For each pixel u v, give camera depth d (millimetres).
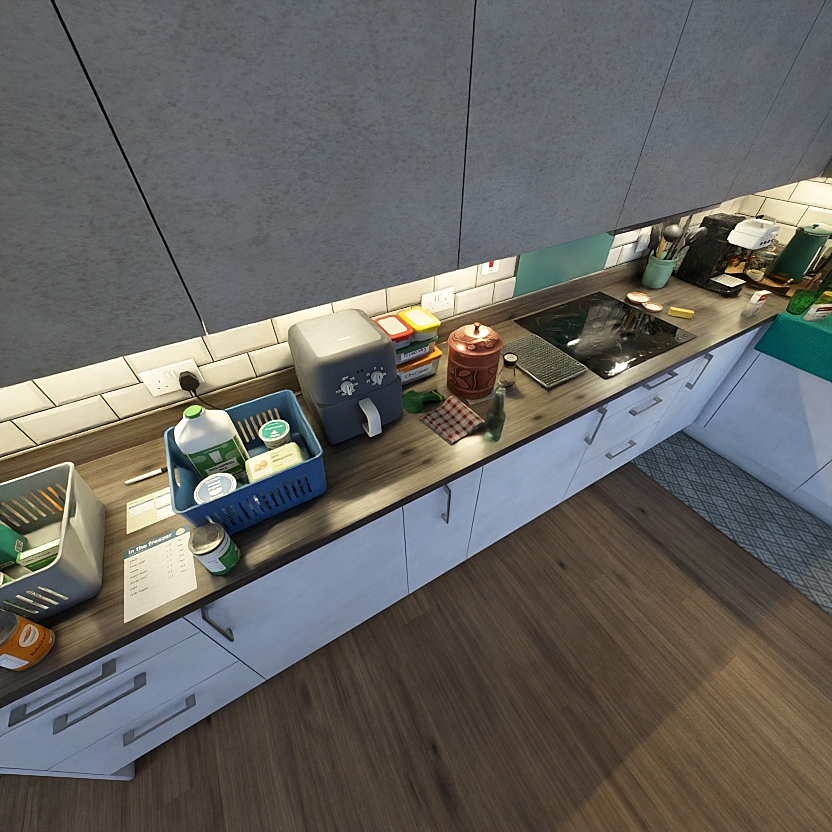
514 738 1330
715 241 1806
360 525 984
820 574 1732
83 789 1251
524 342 1577
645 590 1696
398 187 735
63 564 740
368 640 1565
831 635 1552
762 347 1812
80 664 758
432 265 885
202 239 623
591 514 1987
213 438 935
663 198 1170
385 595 1430
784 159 1391
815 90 1233
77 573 775
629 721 1359
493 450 1136
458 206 826
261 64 533
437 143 722
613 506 2021
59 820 1200
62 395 990
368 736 1339
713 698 1405
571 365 1428
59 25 430
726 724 1349
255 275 699
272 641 1180
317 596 1151
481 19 636
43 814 1210
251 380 1242
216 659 1070
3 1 403
